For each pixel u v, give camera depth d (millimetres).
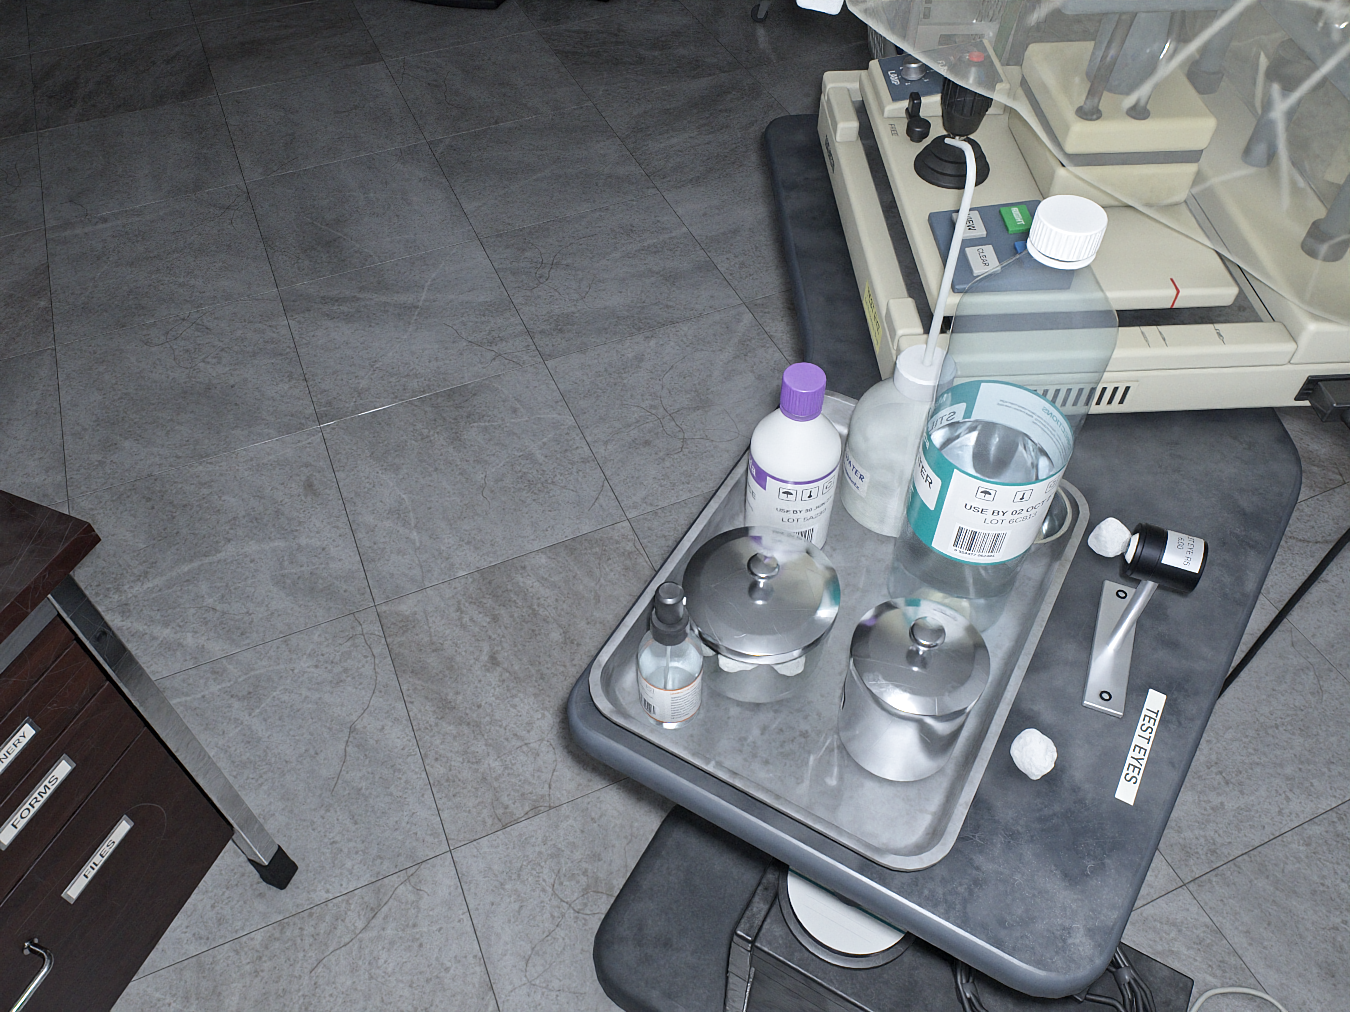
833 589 676
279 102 2781
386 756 1552
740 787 636
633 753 681
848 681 640
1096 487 828
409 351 2136
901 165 947
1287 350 823
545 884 1428
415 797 1510
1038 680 715
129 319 2205
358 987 1343
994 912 614
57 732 952
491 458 1942
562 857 1452
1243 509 812
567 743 1565
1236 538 794
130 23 3075
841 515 809
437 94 2805
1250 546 789
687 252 2349
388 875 1438
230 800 1242
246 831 1295
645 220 2429
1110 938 604
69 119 2727
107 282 2286
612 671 703
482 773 1534
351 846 1464
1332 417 837
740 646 649
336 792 1516
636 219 2431
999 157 955
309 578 1765
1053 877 627
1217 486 828
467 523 1841
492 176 2549
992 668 719
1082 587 765
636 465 1929
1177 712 698
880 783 665
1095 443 859
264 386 2070
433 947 1375
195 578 1766
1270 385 851
